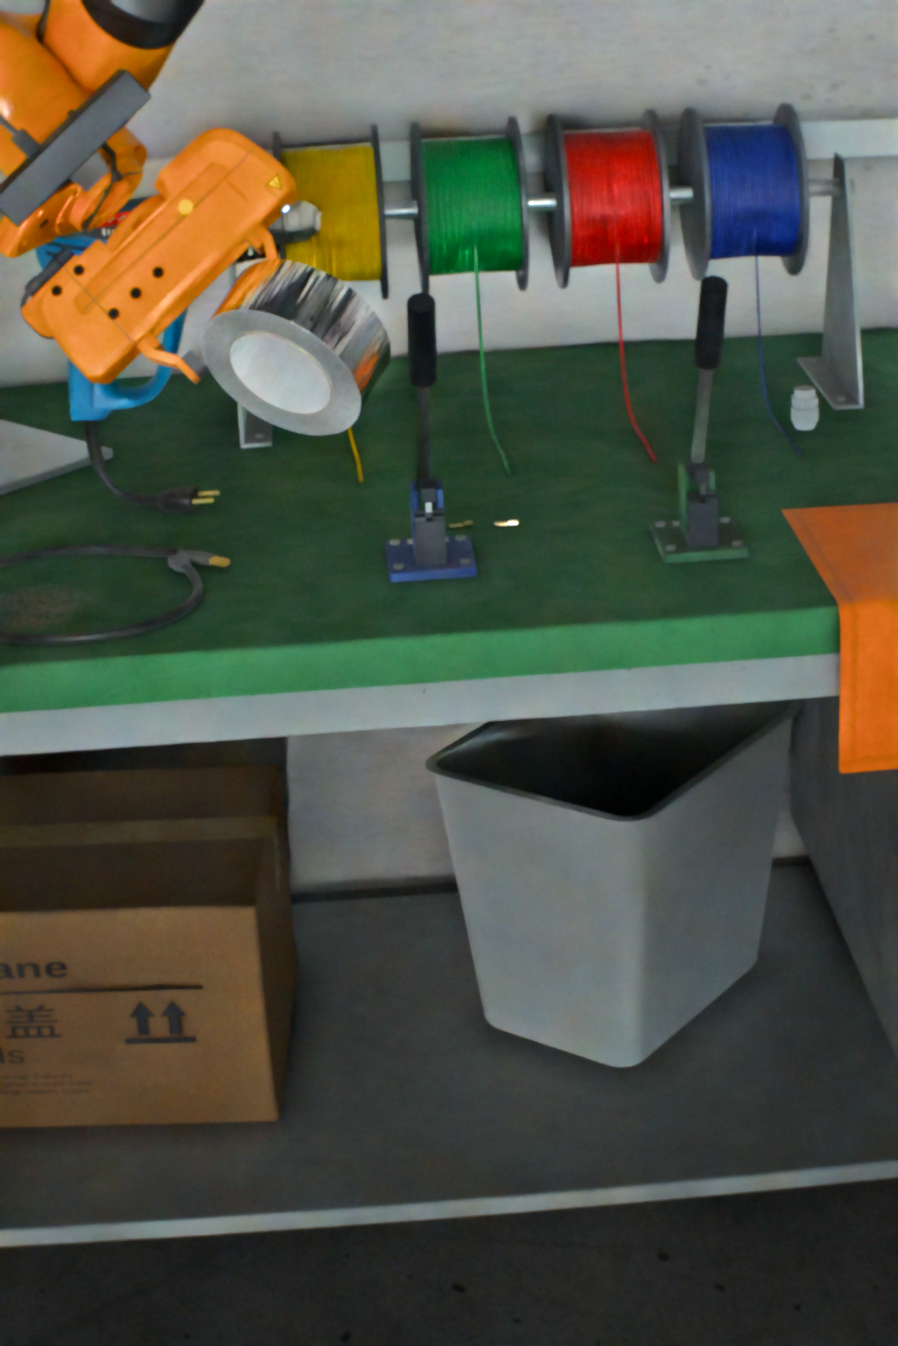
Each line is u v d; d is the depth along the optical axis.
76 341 1.657
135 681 1.815
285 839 2.561
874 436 2.217
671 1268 2.367
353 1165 2.255
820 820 2.530
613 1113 2.314
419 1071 2.404
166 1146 2.299
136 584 1.952
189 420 2.377
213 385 2.491
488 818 2.339
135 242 1.661
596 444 2.233
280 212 1.678
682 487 1.946
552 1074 2.385
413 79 2.459
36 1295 2.374
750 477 2.122
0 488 2.187
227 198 1.656
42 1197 2.226
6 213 1.544
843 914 2.437
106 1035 2.295
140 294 1.656
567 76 2.467
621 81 2.472
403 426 2.318
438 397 2.403
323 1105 2.355
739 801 2.401
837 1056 2.383
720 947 2.467
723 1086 2.346
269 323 1.608
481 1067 2.405
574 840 2.281
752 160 2.240
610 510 2.058
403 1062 2.421
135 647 1.825
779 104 2.490
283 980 2.443
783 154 2.244
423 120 2.477
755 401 2.338
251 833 2.372
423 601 1.882
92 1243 2.455
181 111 2.458
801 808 2.636
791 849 2.830
